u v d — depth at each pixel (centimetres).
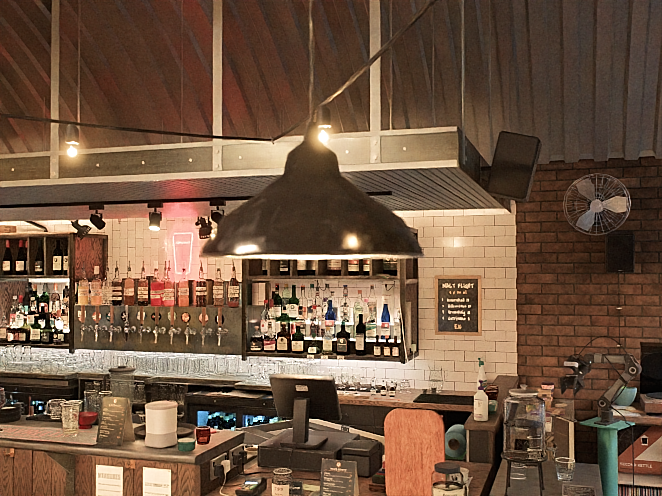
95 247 643.1
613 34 462.0
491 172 316.6
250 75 541.8
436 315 560.3
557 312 534.4
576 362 430.9
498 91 512.3
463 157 274.5
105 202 436.9
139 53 544.8
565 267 533.4
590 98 501.0
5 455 367.7
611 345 522.4
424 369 563.7
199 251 626.5
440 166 266.3
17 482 371.6
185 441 326.7
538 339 538.0
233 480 342.5
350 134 277.2
